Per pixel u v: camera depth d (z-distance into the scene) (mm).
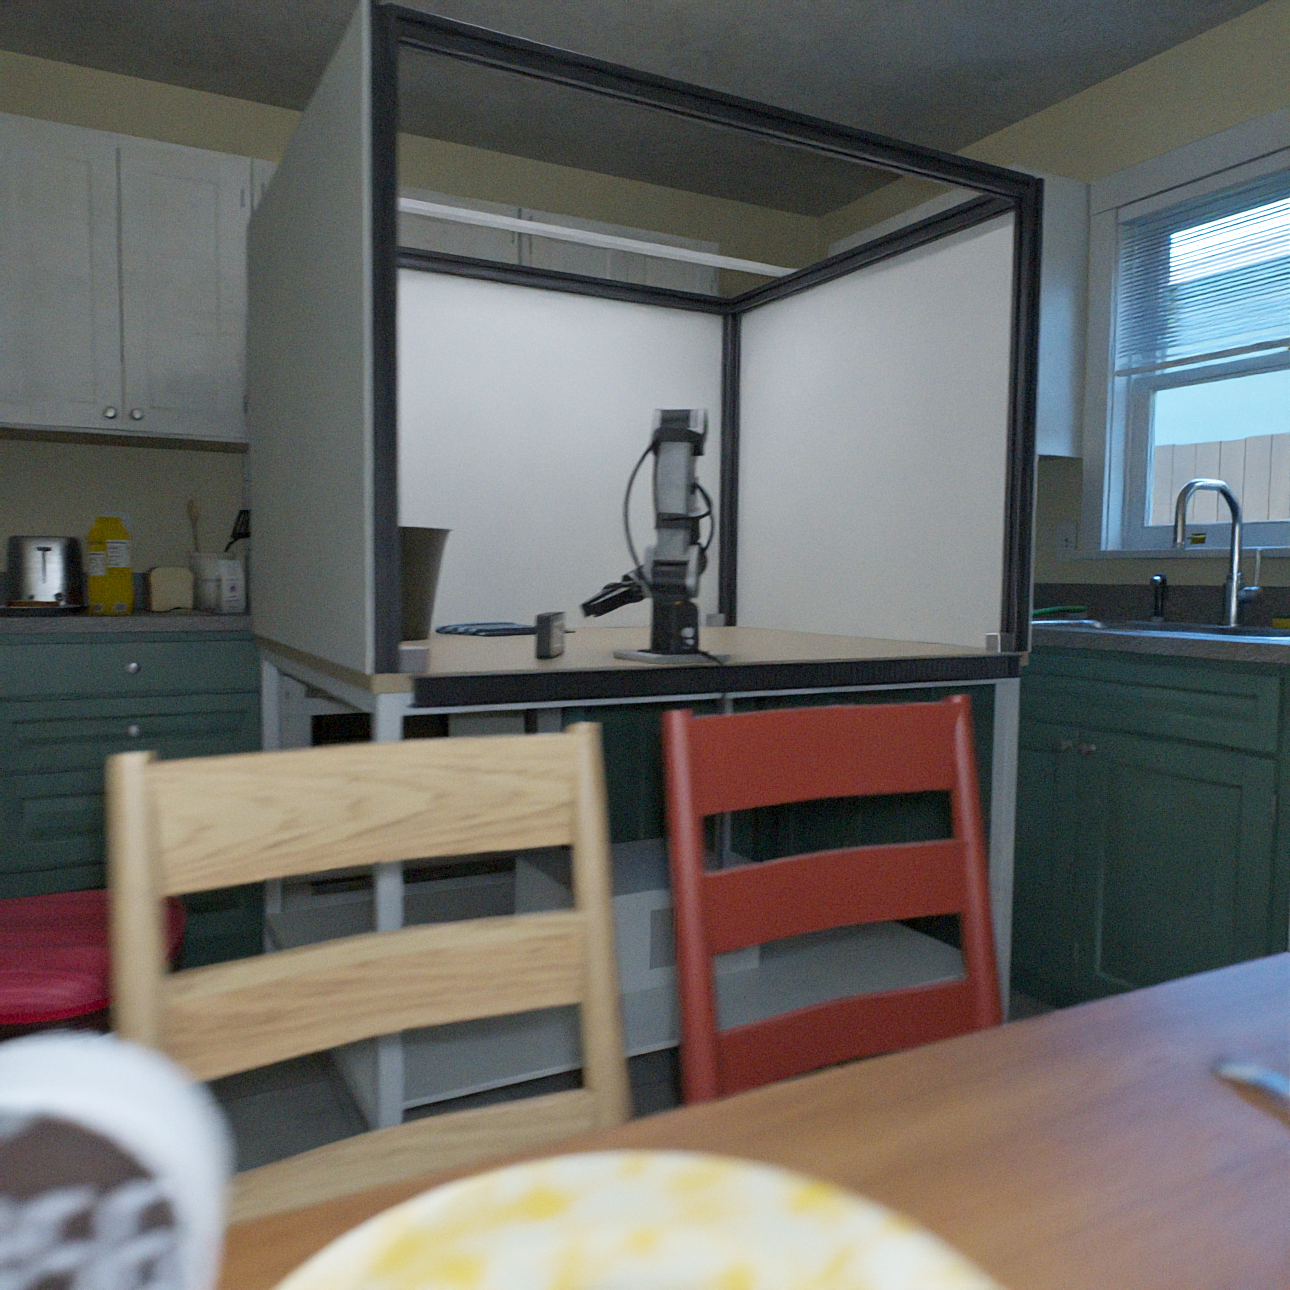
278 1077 2137
